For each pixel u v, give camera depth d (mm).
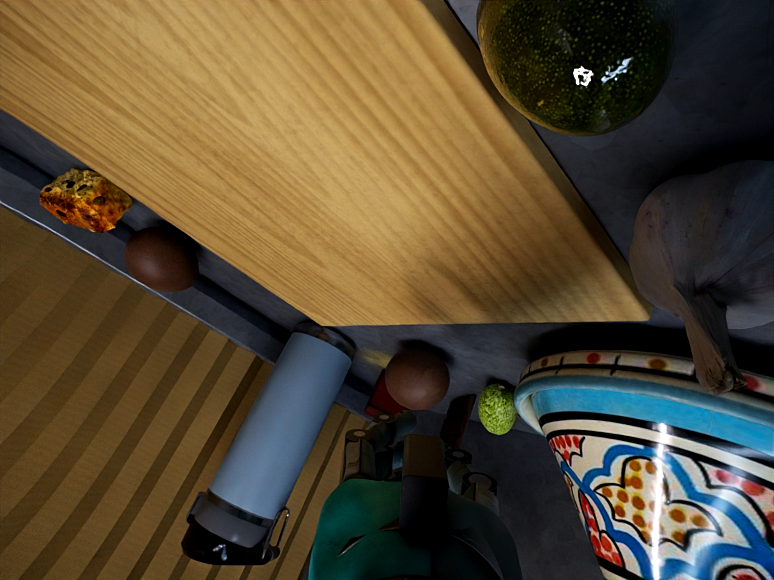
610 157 159
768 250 121
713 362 122
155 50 193
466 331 348
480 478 220
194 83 201
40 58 239
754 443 206
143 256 392
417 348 408
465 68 139
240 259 385
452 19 136
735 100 129
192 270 429
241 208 295
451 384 494
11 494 412
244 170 250
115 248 457
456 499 162
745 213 122
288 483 442
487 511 167
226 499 415
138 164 302
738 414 198
